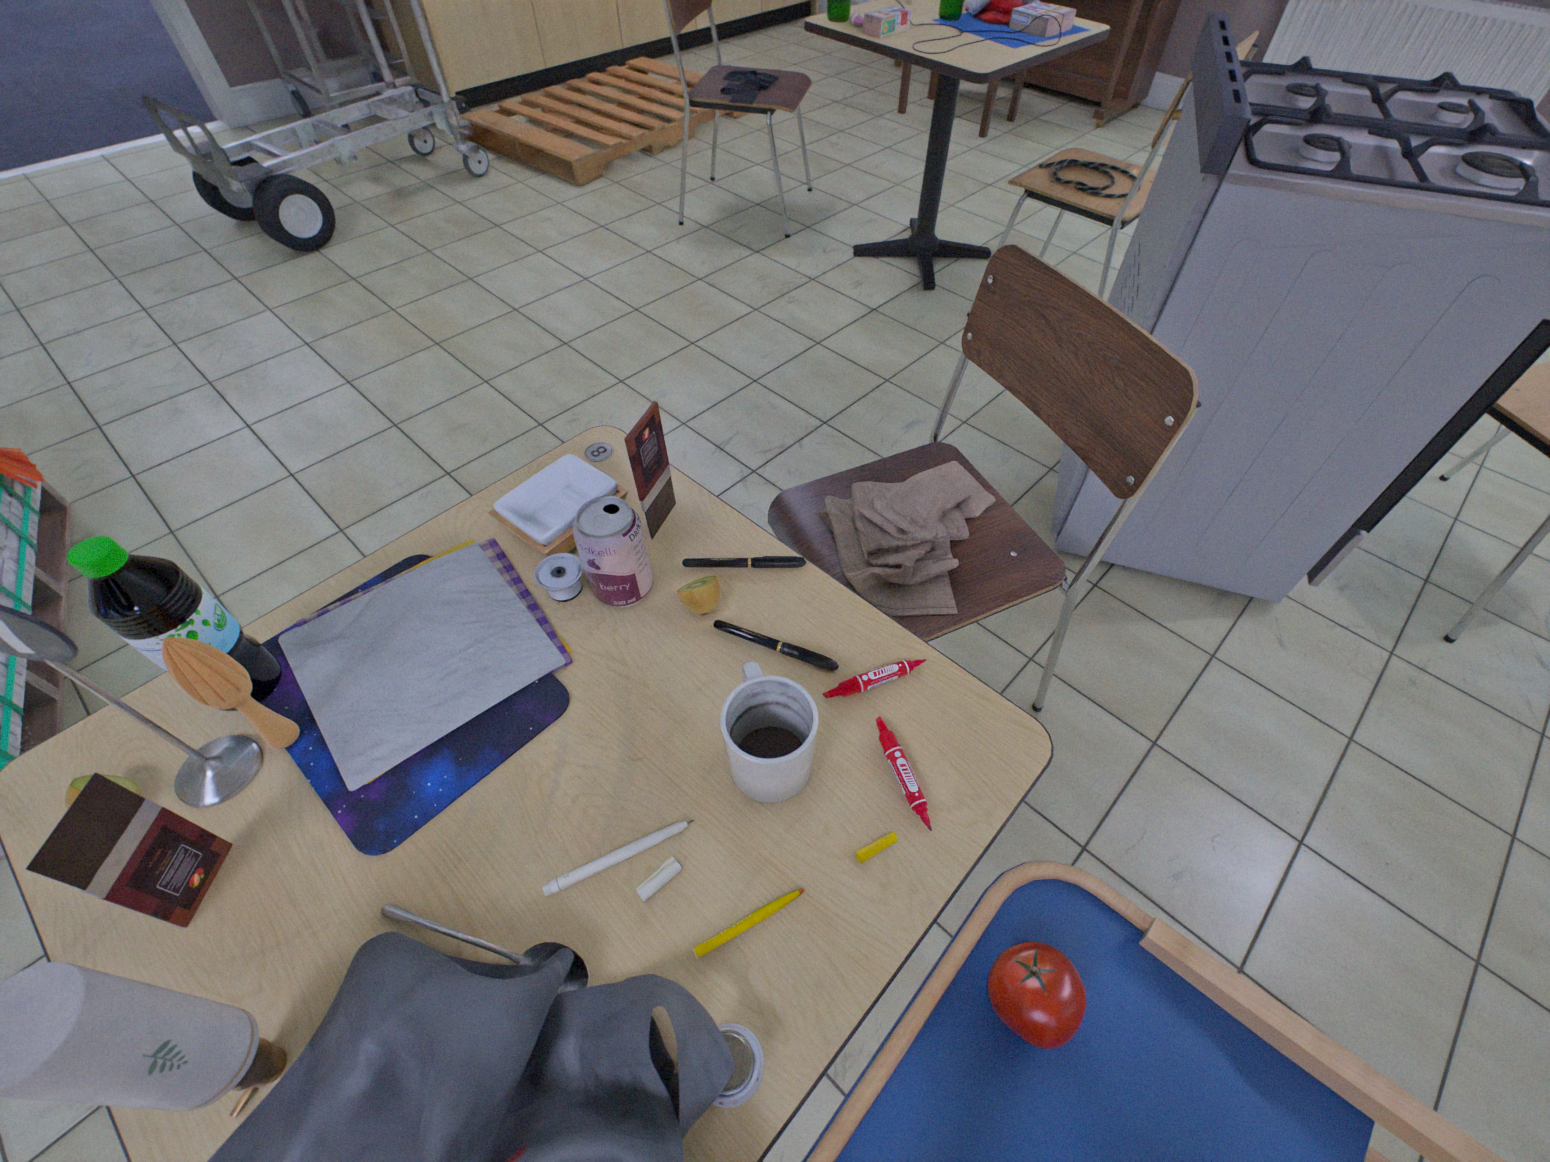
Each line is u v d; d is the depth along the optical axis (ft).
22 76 12.630
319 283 8.384
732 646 2.371
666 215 9.665
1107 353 3.275
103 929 1.796
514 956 1.740
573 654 2.340
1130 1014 1.675
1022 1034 1.544
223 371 7.266
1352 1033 3.777
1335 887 4.249
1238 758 4.765
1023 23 6.947
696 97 8.386
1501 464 6.717
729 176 10.503
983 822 2.011
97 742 2.114
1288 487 4.741
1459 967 3.987
